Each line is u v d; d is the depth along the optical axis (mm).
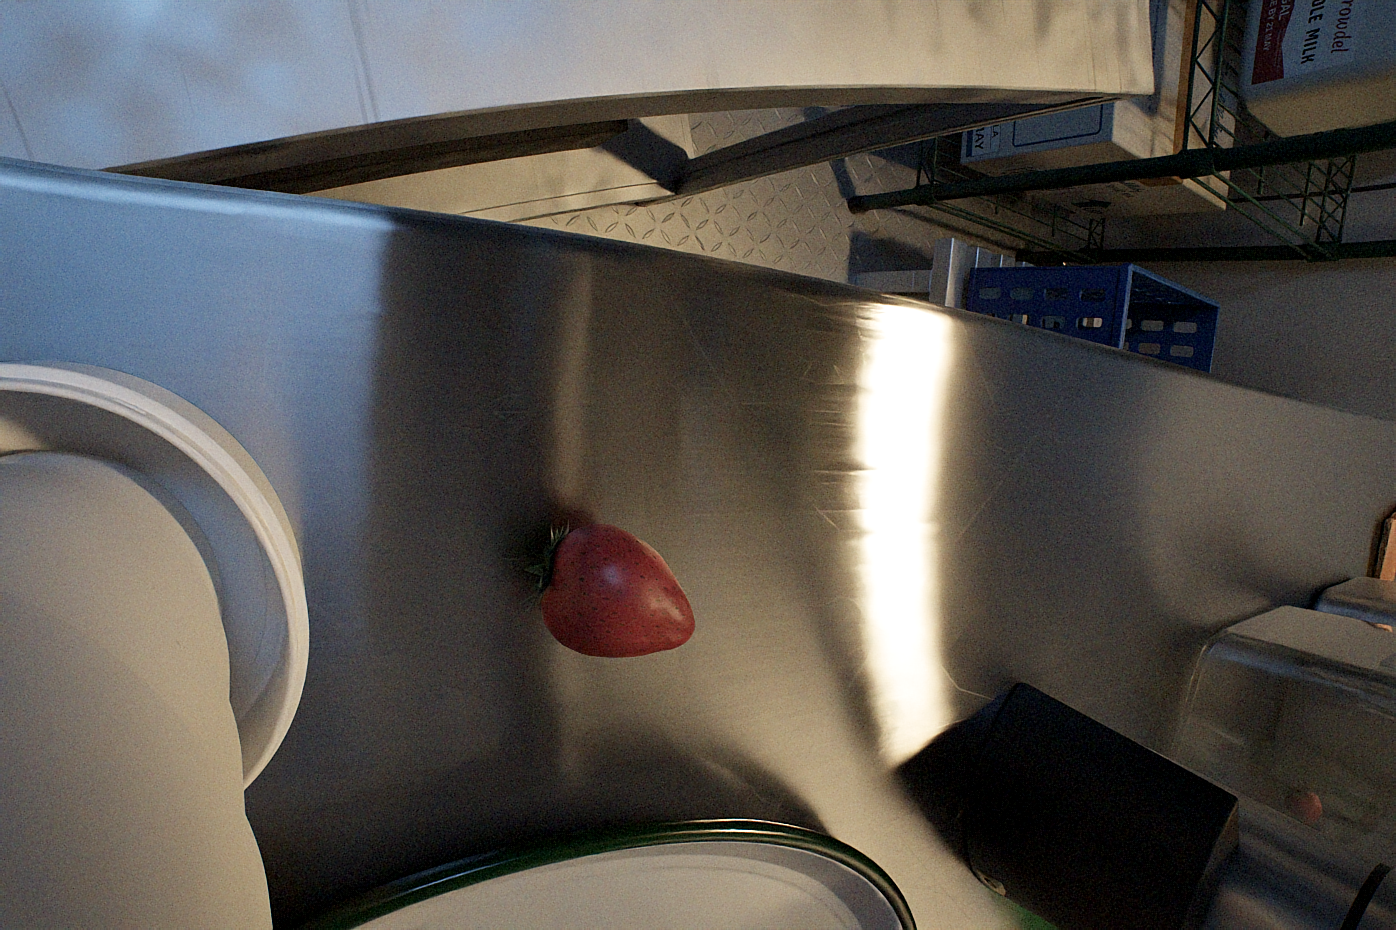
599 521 140
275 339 106
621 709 151
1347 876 163
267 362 106
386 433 117
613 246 132
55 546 51
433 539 125
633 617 119
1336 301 979
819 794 188
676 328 141
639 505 144
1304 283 1019
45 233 87
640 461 142
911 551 187
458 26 217
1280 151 635
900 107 567
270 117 195
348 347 112
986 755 223
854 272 1262
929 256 1348
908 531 185
